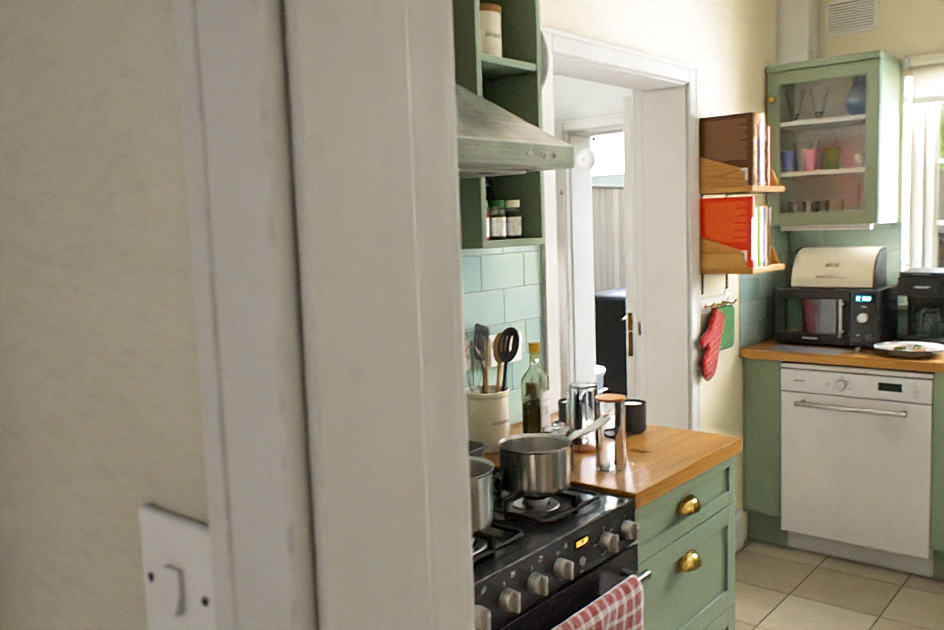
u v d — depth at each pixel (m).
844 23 3.959
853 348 3.712
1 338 0.666
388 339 0.457
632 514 1.859
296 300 0.419
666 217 3.417
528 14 2.230
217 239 0.435
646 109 3.425
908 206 3.952
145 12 0.485
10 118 0.615
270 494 0.428
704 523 2.189
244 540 0.447
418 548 0.482
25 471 0.662
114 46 0.511
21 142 0.607
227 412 0.445
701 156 3.403
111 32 0.511
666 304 3.456
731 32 3.614
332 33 0.419
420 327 0.493
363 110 0.437
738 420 3.836
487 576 1.479
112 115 0.521
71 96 0.552
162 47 0.477
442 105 0.500
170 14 0.469
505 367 2.231
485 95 2.349
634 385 3.747
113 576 0.583
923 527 3.405
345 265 0.431
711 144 3.371
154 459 0.531
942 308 3.713
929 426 3.352
